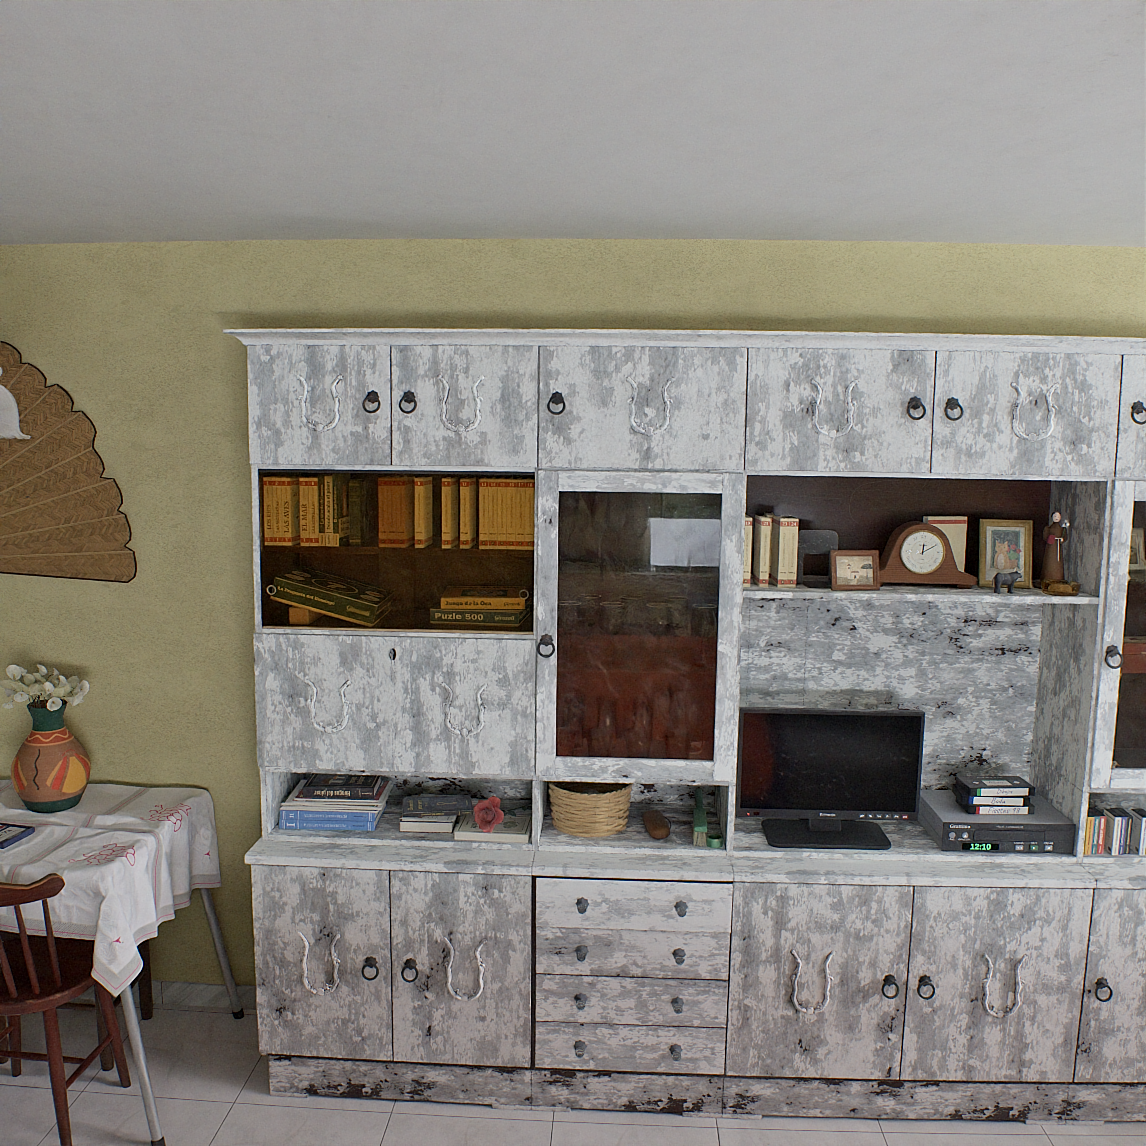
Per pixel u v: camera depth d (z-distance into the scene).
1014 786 2.808
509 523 2.728
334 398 2.653
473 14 1.386
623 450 2.635
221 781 3.218
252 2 1.344
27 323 3.073
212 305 3.037
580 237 2.939
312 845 2.811
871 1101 2.758
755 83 1.644
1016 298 2.909
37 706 2.994
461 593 2.891
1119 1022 2.672
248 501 3.103
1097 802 3.054
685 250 2.944
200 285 3.031
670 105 1.763
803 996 2.709
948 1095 2.744
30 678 2.981
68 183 2.314
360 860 2.719
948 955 2.674
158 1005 3.305
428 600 3.089
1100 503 2.635
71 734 3.007
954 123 1.820
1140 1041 2.675
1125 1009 2.666
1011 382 2.561
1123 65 1.506
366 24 1.421
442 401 2.637
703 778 2.729
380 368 2.643
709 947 2.706
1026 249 2.891
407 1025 2.781
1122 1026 2.673
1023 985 2.673
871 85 1.638
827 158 2.073
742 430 2.612
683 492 2.640
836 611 3.027
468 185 2.345
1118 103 1.677
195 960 3.300
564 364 2.616
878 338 2.535
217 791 3.223
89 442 3.075
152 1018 3.228
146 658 3.182
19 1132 2.652
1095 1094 2.722
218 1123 2.726
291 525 2.765
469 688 2.734
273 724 2.776
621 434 2.630
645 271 2.957
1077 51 1.460
